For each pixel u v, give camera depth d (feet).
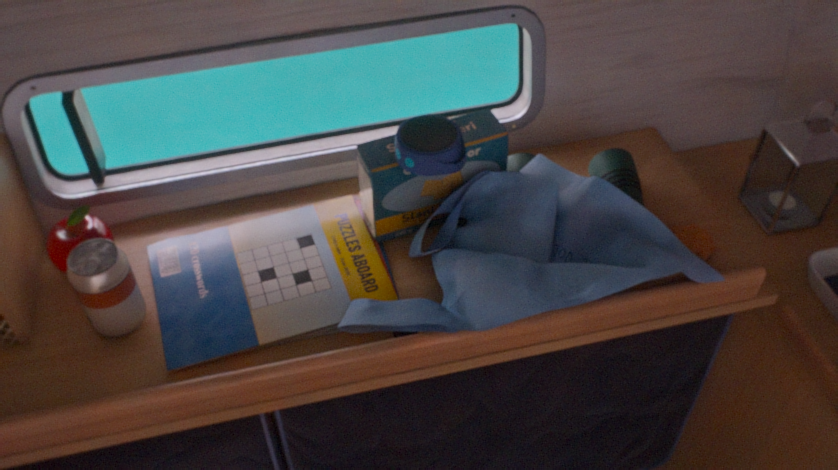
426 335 2.863
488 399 3.372
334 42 3.353
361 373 2.875
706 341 3.513
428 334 2.866
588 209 3.126
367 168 3.120
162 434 2.988
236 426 3.082
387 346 2.831
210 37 3.237
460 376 3.214
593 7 3.582
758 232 3.679
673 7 3.674
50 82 3.141
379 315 3.004
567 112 3.815
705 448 4.079
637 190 3.407
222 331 3.038
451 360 2.963
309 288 3.189
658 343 3.398
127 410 2.692
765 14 3.805
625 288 2.950
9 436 2.635
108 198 3.436
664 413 3.890
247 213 3.556
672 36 3.746
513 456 3.791
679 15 3.701
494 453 3.714
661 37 3.735
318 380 2.840
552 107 3.782
